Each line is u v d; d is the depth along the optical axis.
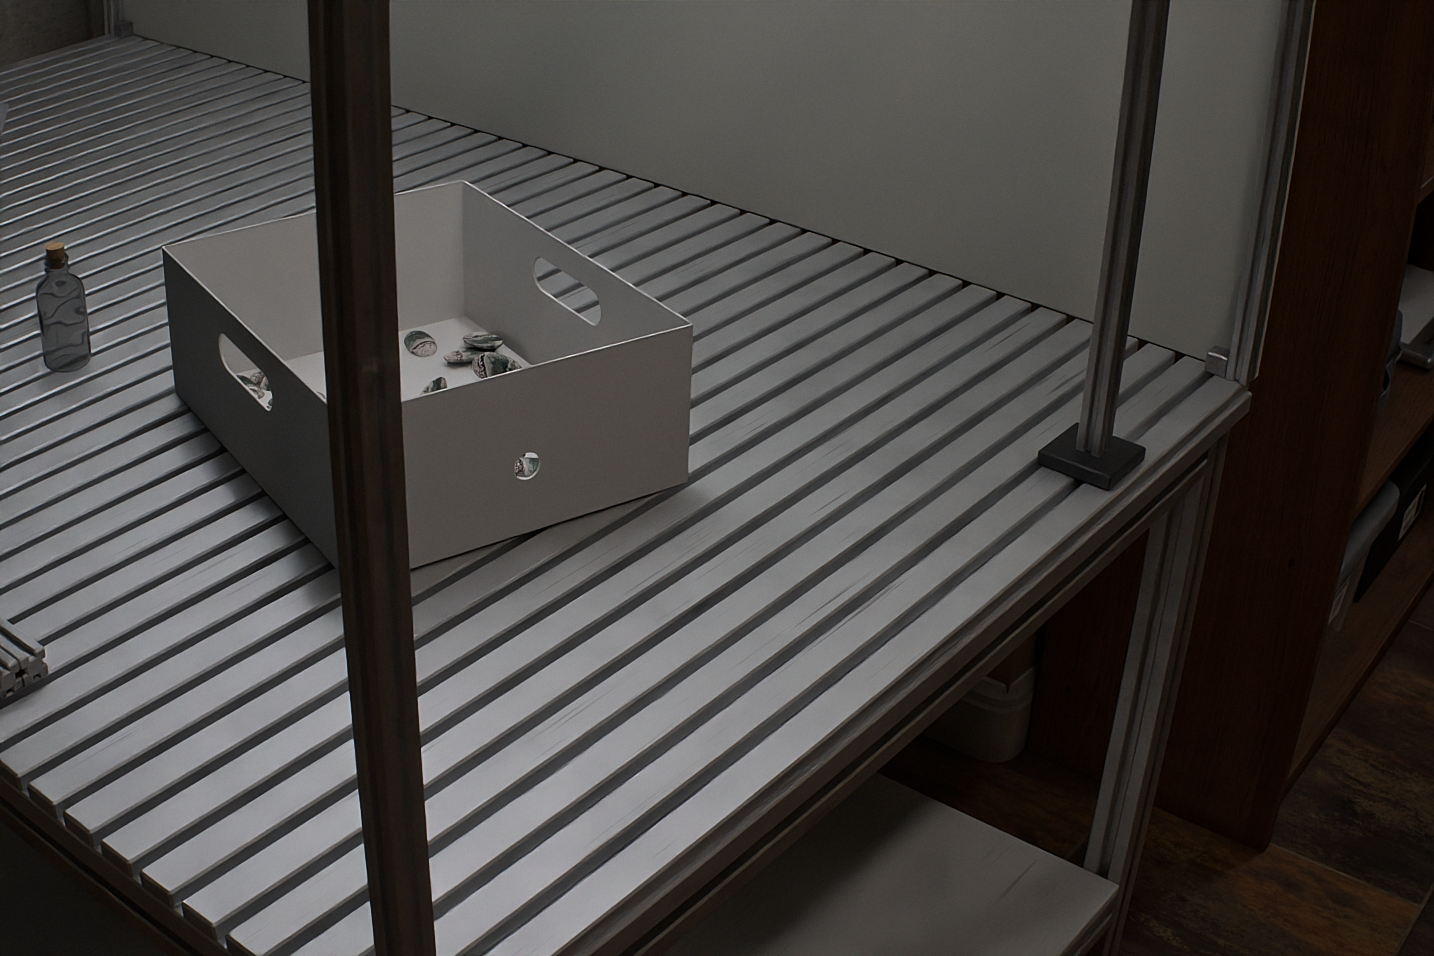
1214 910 1.989
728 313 1.526
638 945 0.962
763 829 1.000
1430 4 1.585
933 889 1.676
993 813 2.137
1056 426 1.374
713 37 1.675
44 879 1.622
